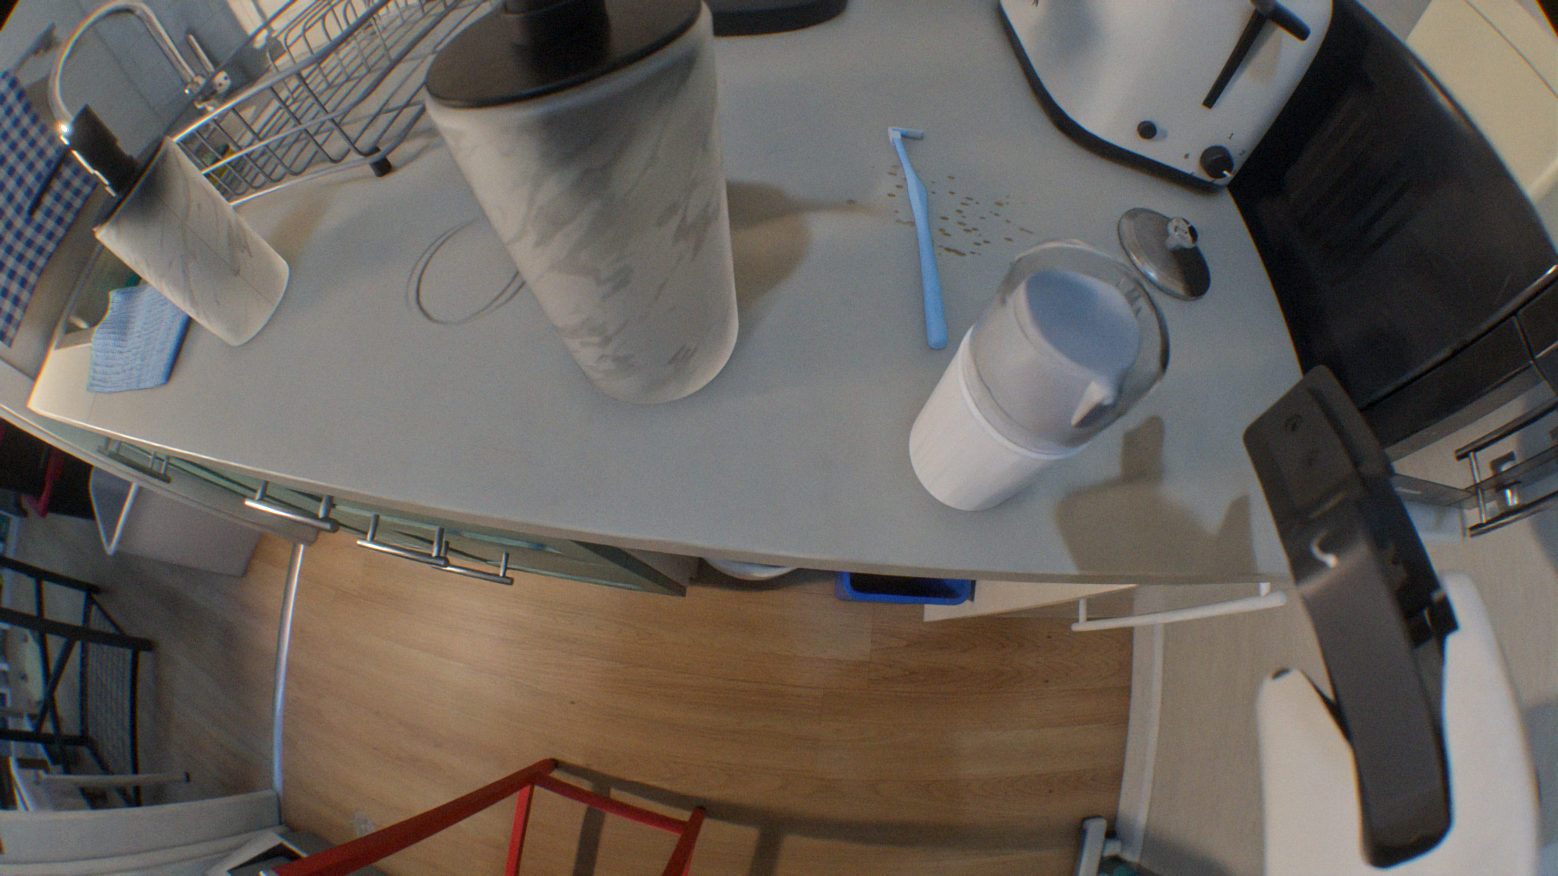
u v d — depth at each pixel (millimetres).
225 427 207
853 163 258
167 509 710
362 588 1034
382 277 236
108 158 82
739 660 1016
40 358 244
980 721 972
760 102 277
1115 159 275
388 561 1060
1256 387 220
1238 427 211
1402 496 235
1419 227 127
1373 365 183
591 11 82
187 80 282
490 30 88
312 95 180
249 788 808
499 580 595
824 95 281
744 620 1043
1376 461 56
